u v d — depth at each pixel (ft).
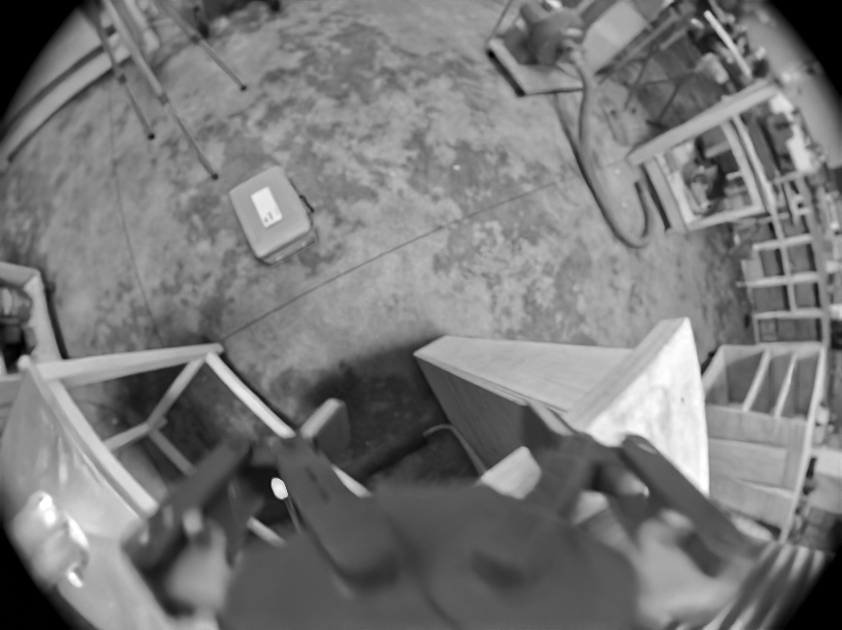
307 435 0.305
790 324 5.521
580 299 4.452
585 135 4.051
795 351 3.359
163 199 2.892
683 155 4.420
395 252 3.712
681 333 0.816
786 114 1.745
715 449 4.046
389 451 3.584
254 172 3.249
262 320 3.273
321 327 3.458
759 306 6.614
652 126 5.520
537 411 0.363
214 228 3.114
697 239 5.738
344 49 3.559
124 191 2.690
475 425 2.320
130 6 1.525
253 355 3.231
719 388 5.321
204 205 3.070
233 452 0.243
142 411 2.759
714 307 5.892
